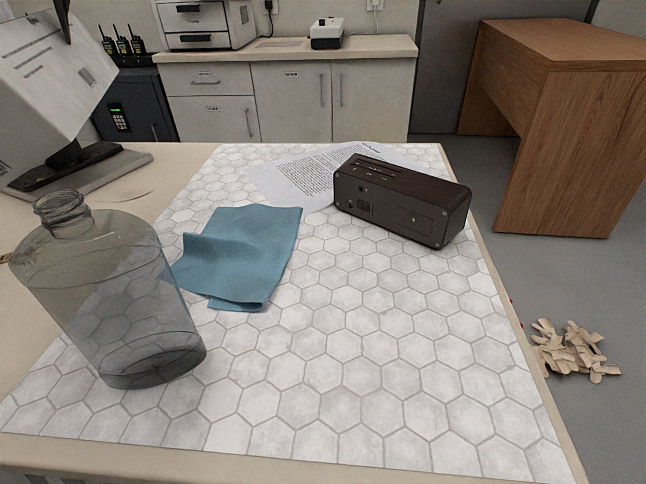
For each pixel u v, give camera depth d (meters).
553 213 1.528
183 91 1.652
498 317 0.358
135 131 1.839
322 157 0.686
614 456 0.883
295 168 0.651
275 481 0.250
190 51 1.596
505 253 1.522
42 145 0.227
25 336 0.362
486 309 0.367
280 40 1.767
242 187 0.601
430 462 0.255
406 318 0.362
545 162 1.393
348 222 0.505
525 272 1.423
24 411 0.297
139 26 1.895
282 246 0.457
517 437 0.267
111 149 0.697
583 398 1.003
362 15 1.764
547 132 1.320
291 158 0.688
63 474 0.268
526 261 1.476
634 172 1.362
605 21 2.119
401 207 0.445
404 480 0.247
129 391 0.308
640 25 2.115
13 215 0.556
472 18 2.175
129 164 0.663
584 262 1.458
